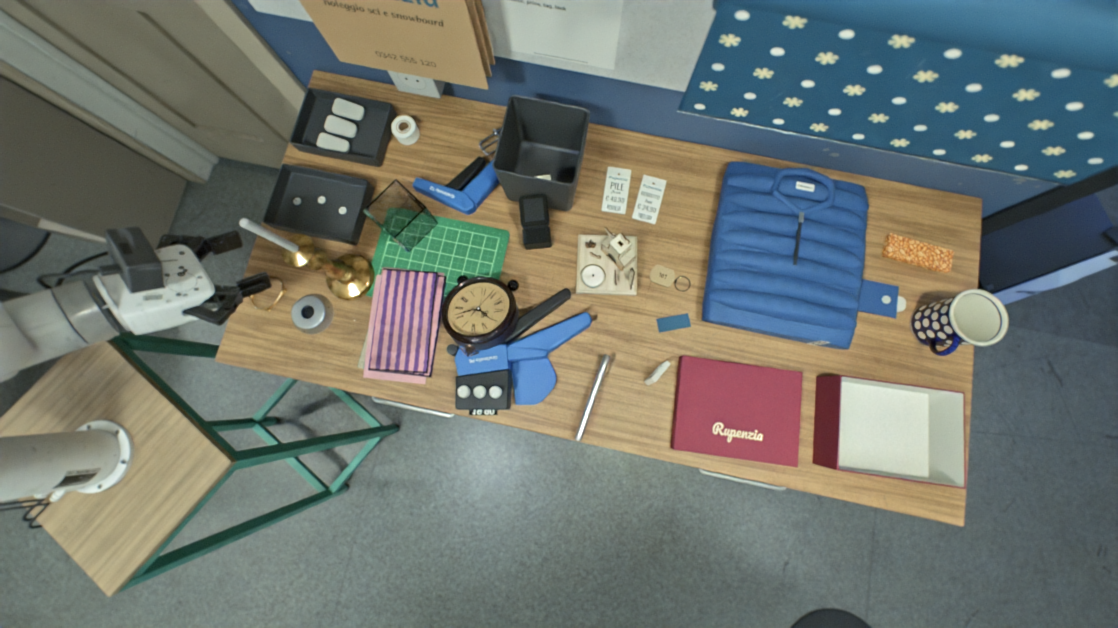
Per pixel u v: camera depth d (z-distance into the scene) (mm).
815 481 779
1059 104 453
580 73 767
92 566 798
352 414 1681
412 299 823
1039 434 1663
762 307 760
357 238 844
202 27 1064
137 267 524
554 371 804
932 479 767
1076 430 1665
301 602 1573
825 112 532
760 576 1583
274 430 1672
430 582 1583
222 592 1579
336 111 873
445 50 639
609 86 784
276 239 632
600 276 826
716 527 1611
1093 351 1714
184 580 1586
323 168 880
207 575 1589
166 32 1110
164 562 886
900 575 1583
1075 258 1257
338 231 855
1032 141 508
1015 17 383
